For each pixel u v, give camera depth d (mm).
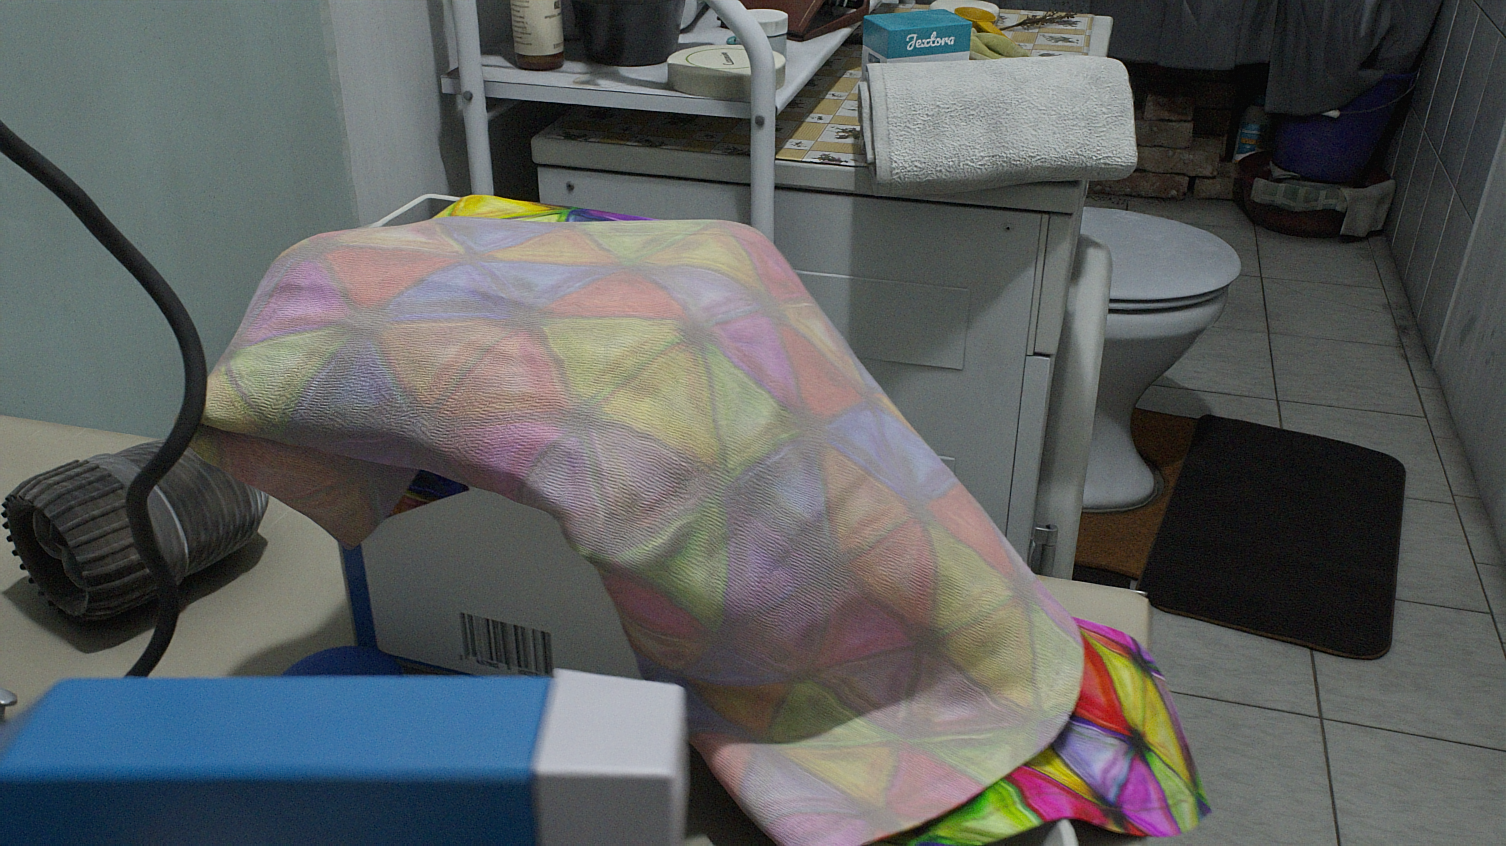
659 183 1137
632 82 1112
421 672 489
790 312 437
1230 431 2412
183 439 386
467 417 382
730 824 425
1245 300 2941
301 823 151
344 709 156
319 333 402
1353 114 3106
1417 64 3211
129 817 151
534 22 1119
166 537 503
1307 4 3030
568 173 1156
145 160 822
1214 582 2011
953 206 1078
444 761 148
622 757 149
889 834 381
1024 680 442
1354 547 2103
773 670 416
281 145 952
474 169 1135
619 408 375
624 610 390
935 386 1156
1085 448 1271
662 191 1140
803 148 1119
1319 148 3168
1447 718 1775
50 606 516
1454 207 2678
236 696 159
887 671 437
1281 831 1601
